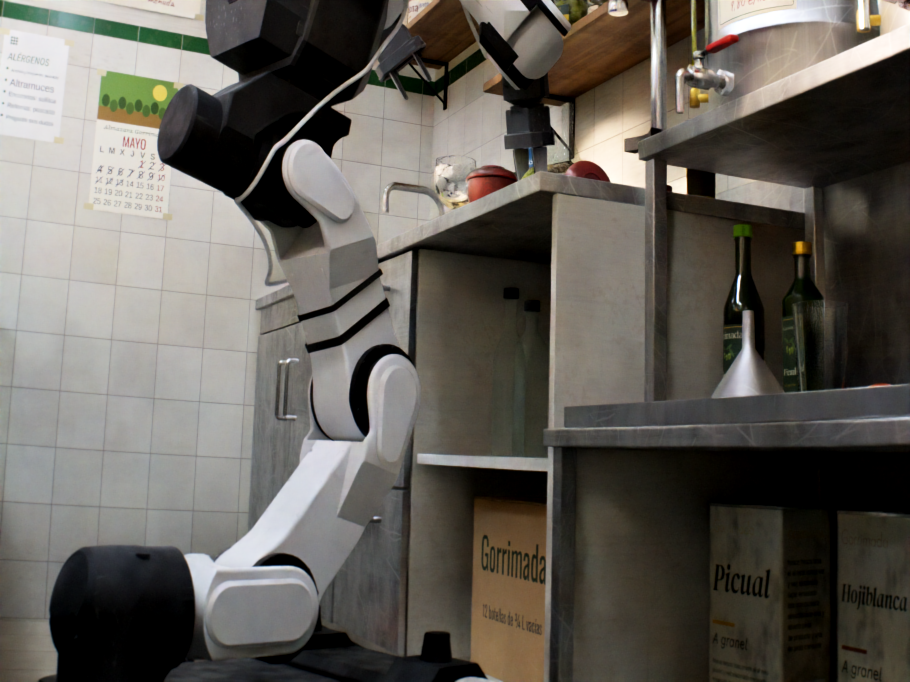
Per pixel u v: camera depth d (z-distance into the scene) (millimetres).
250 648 1580
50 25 3572
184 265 3649
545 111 2077
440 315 2477
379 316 1885
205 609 1537
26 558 3265
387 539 2422
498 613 2154
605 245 1953
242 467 3623
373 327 1872
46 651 2768
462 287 2513
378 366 1824
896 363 1940
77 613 1441
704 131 1836
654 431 1543
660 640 1870
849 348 2052
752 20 1825
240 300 3716
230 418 3633
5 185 3425
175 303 3614
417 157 4107
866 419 1183
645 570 1880
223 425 3618
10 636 2919
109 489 3416
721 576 1742
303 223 1856
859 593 1476
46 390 3380
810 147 1900
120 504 3424
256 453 3562
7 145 3447
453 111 3991
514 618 2094
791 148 1909
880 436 1159
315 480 1776
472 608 2256
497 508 2208
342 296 1833
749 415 1379
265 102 1754
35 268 3426
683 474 1947
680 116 2681
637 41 2725
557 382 1864
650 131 2224
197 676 1723
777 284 2116
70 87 3571
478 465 2114
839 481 2043
